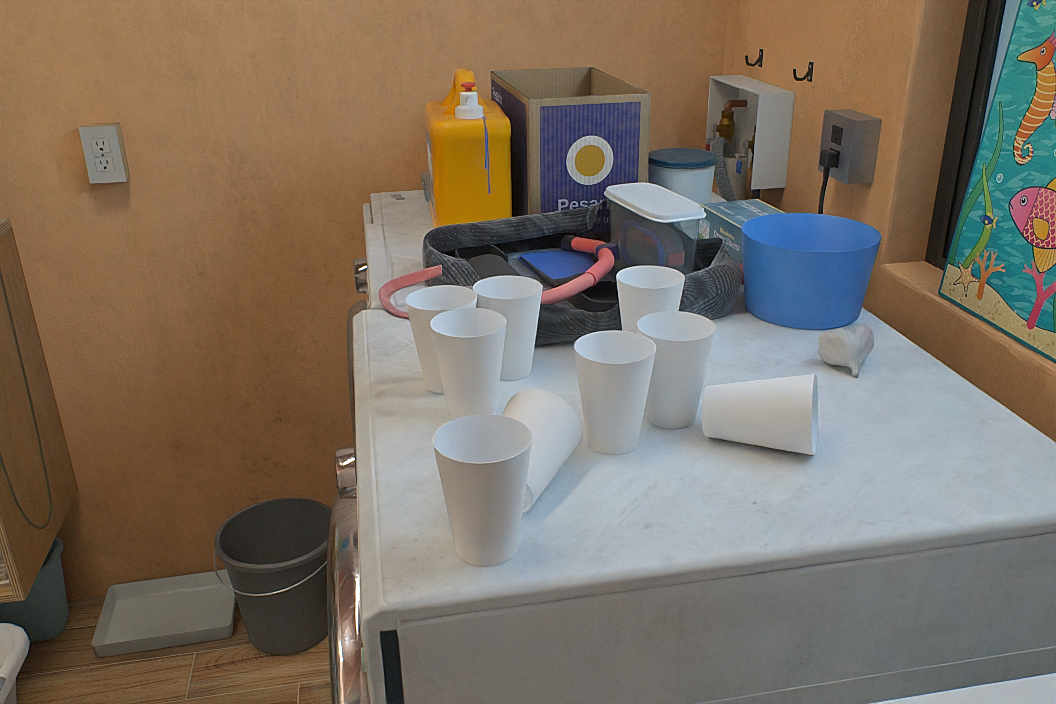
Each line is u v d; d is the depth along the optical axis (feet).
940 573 2.824
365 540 2.793
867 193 5.186
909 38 4.668
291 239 6.945
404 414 3.479
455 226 4.984
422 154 6.876
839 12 5.309
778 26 6.078
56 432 7.046
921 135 4.850
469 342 3.218
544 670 2.678
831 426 3.354
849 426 3.352
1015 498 2.913
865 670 2.933
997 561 2.849
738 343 4.049
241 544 7.361
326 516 7.381
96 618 7.609
